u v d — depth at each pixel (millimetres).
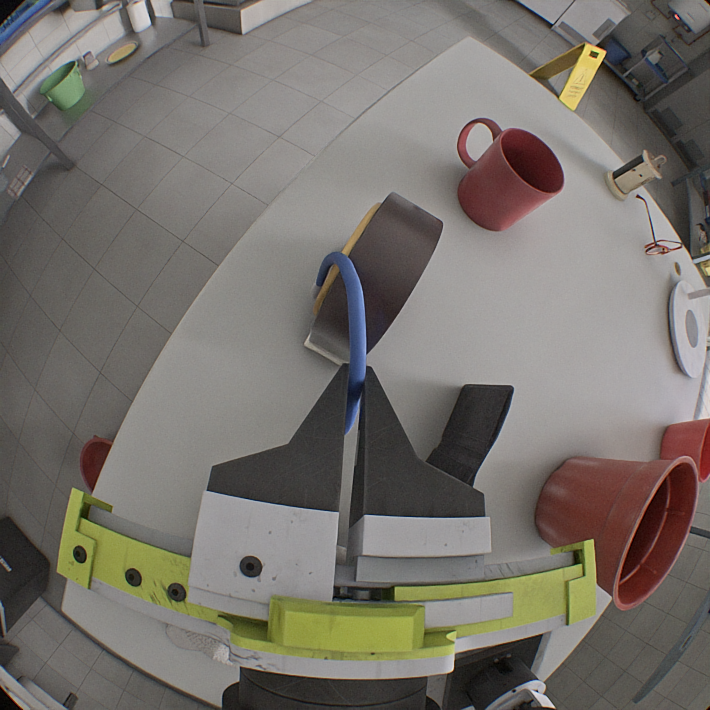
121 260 1032
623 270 392
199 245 1097
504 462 331
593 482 268
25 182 742
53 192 953
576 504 270
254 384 290
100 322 1004
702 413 1675
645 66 1581
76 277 985
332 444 99
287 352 297
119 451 259
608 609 1183
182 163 1094
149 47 885
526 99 386
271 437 289
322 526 78
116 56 841
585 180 391
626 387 377
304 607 57
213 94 1130
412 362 318
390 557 84
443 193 337
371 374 128
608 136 1634
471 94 362
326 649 51
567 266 365
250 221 1138
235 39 1162
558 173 265
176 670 238
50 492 892
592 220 385
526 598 79
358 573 80
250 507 78
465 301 333
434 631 72
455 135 349
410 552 77
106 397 994
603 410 365
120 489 255
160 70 1075
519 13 1679
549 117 392
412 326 320
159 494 264
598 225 387
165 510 264
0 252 869
